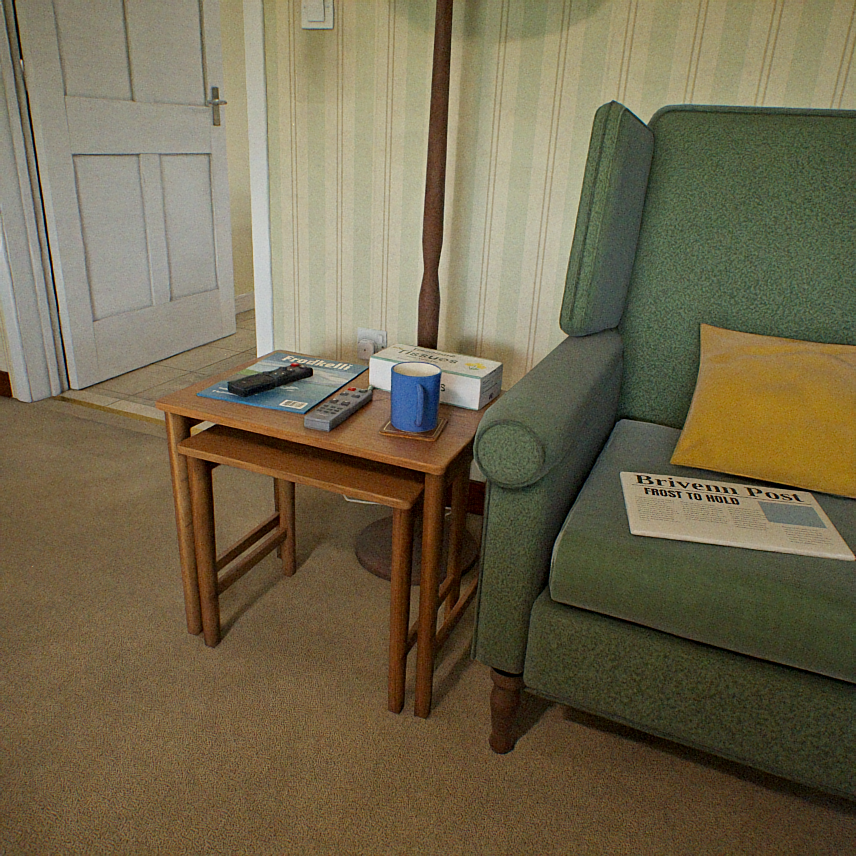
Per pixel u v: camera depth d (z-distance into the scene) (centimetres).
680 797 113.7
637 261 143.0
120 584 158.1
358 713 126.7
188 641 142.0
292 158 183.3
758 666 94.2
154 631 144.2
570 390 107.9
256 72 178.0
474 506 193.9
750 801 113.6
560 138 156.3
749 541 97.5
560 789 114.0
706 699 97.4
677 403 144.6
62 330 258.7
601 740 123.7
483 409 127.8
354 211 181.3
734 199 133.9
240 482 205.6
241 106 359.0
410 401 112.8
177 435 126.8
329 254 188.1
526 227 165.5
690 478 114.2
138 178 275.3
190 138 295.1
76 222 251.2
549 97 154.5
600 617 102.1
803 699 91.8
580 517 103.9
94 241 261.6
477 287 175.0
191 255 310.7
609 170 122.2
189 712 125.0
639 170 133.2
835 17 130.9
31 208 237.9
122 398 262.1
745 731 96.6
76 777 111.6
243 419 118.1
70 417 243.4
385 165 174.1
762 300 135.3
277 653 140.0
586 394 113.1
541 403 98.7
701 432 118.7
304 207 186.5
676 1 139.8
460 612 135.4
